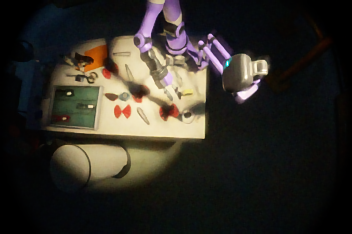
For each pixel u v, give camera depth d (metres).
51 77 0.961
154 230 1.584
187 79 0.837
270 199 1.475
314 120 1.502
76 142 1.816
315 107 1.514
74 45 0.965
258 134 1.566
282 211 1.442
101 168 1.210
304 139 1.496
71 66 0.947
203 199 1.561
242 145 1.574
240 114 1.613
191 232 1.535
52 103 0.916
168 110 0.831
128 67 0.891
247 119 1.598
